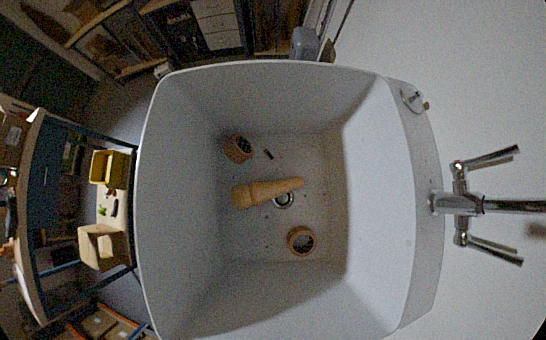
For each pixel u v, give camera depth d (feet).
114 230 2.128
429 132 0.571
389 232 0.629
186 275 0.727
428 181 0.510
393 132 0.642
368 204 0.855
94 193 3.085
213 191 1.369
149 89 3.924
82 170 3.247
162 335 0.338
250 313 0.649
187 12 2.370
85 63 3.134
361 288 0.729
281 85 0.822
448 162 0.487
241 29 3.008
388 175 0.689
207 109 1.045
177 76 0.654
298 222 1.424
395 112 0.610
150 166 0.594
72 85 2.922
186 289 0.680
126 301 2.303
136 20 1.946
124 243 2.206
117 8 1.324
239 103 1.003
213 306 0.675
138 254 0.431
